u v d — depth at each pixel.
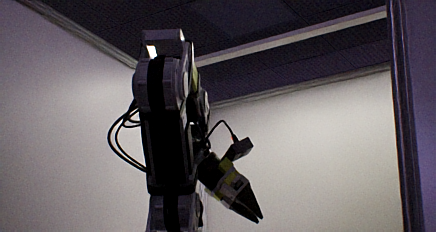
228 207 1.382
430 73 0.991
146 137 1.168
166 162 1.183
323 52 5.599
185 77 1.118
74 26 1.956
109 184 1.986
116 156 2.034
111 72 2.086
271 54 5.651
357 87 2.188
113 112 2.059
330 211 2.101
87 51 2.013
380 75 2.159
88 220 1.889
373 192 2.048
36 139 1.785
